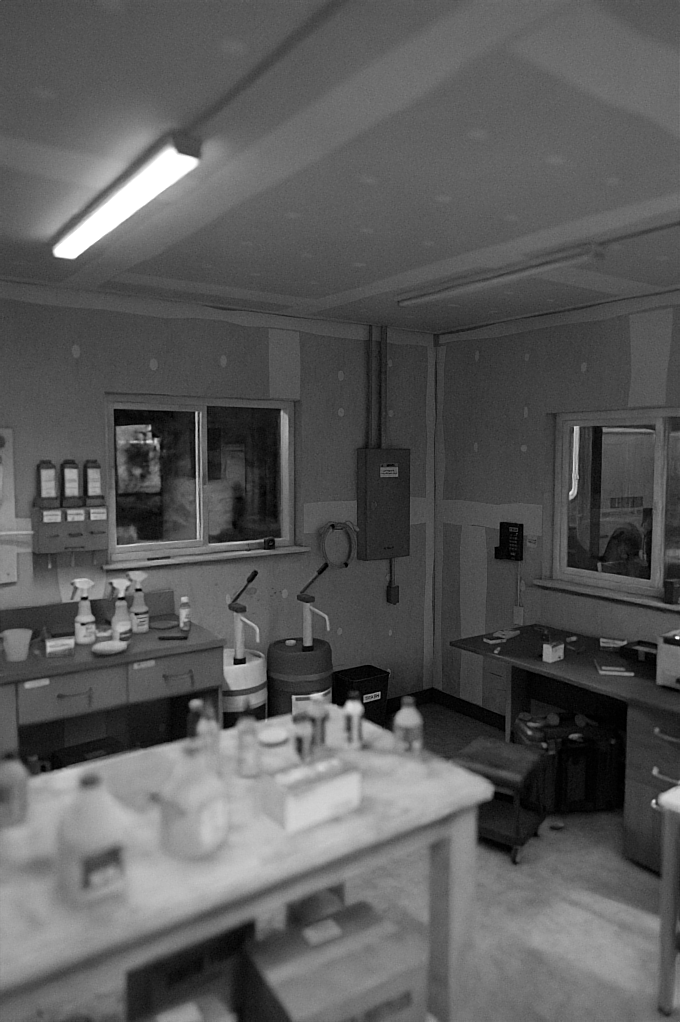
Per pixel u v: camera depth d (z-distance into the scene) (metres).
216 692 3.535
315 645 4.321
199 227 2.615
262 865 1.578
